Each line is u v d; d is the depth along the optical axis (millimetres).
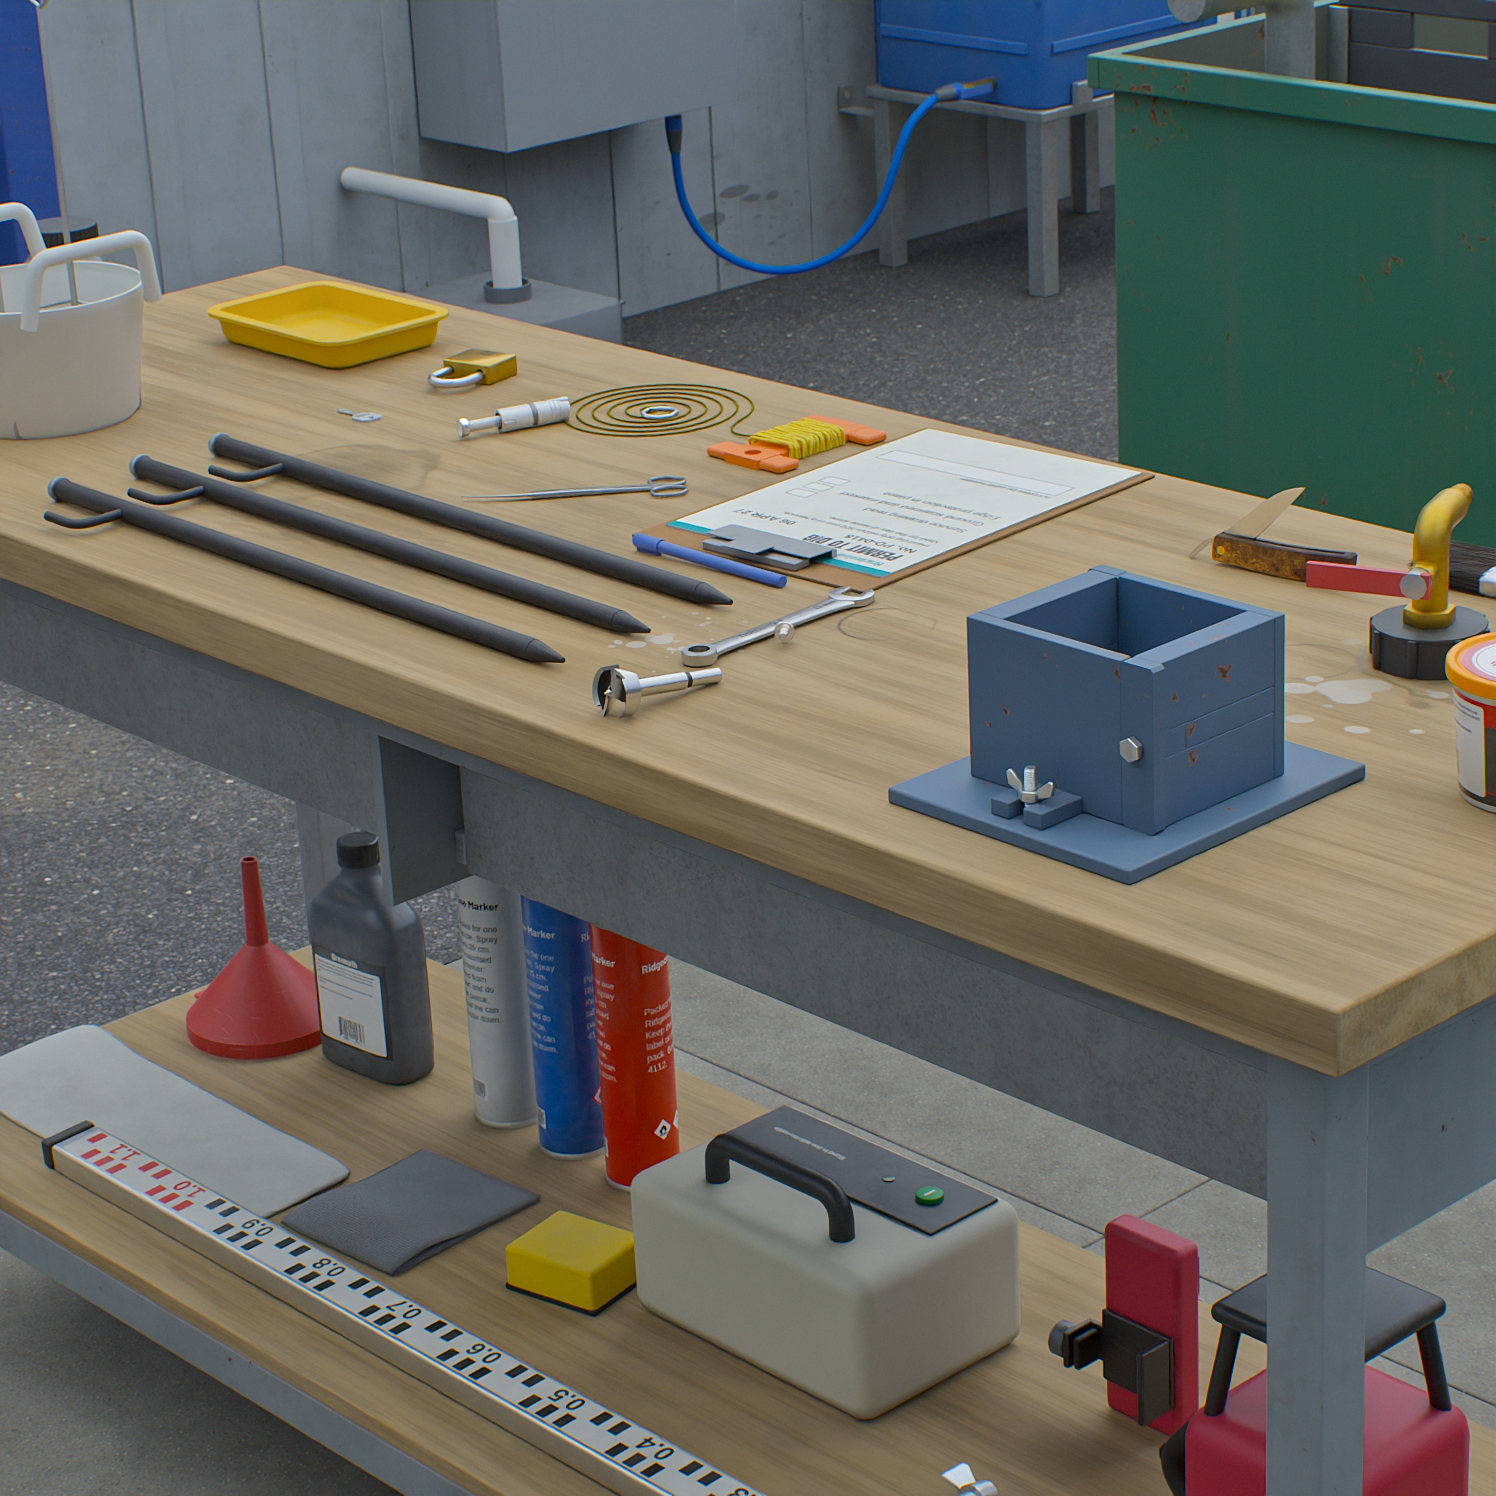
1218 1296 3312
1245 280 4353
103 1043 3406
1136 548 2556
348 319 3264
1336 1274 1971
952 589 2492
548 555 2593
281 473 2821
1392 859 2019
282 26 6109
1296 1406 2005
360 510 2732
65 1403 3236
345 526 2645
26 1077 3349
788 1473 2674
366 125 6284
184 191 6059
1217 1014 1907
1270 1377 2014
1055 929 1982
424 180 6399
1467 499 2318
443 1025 3425
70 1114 3278
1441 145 4083
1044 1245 2974
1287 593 2449
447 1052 3369
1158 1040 2107
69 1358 3310
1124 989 1954
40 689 2977
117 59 5910
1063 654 2053
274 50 6109
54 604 2788
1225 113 4302
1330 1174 1944
